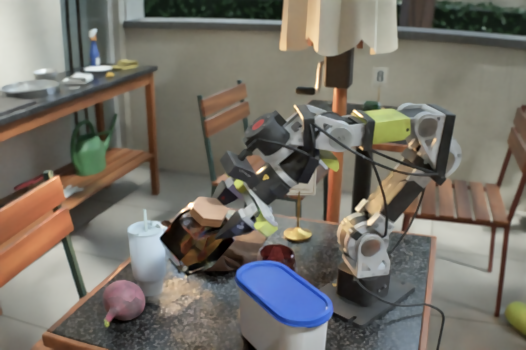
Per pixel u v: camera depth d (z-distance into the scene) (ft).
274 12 21.072
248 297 2.771
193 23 11.048
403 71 10.162
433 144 2.929
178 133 12.154
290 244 4.002
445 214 6.744
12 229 4.034
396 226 9.757
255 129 2.797
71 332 2.955
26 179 9.288
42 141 9.584
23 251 4.140
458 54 9.726
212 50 11.229
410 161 3.020
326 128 2.799
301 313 2.537
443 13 19.096
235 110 8.263
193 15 22.075
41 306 7.255
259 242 4.018
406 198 3.042
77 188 9.020
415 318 3.109
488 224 6.637
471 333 6.723
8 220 3.997
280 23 10.621
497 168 10.199
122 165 10.185
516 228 9.616
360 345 2.884
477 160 10.276
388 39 4.708
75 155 9.295
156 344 2.884
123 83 9.367
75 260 4.869
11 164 8.877
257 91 11.231
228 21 11.024
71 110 8.078
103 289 3.392
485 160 10.225
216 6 21.717
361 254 3.083
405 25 17.833
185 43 11.362
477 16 18.732
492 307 7.262
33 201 4.297
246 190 2.970
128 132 12.401
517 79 9.526
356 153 2.722
